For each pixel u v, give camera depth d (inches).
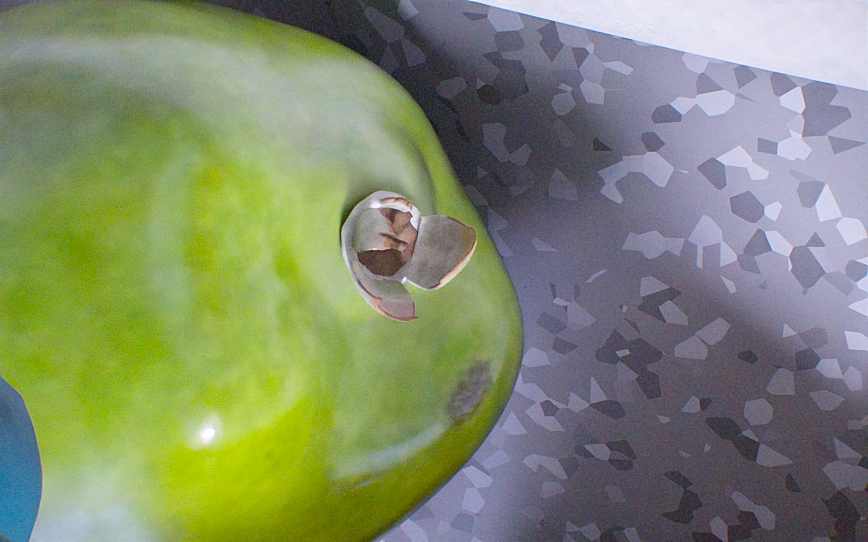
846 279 6.81
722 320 7.11
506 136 7.02
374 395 6.24
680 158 6.80
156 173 5.82
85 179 5.83
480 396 6.39
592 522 7.90
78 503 6.01
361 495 6.29
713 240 6.93
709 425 7.39
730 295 7.03
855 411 7.10
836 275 6.82
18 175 5.87
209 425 5.82
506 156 7.07
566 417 7.64
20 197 5.85
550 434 7.72
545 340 7.47
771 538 7.58
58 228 5.81
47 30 6.18
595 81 6.76
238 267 5.87
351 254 6.04
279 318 5.92
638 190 6.94
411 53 6.99
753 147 6.66
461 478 8.04
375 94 6.40
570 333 7.41
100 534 6.10
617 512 7.81
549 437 7.73
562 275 7.27
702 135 6.71
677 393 7.37
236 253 5.87
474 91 6.97
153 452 5.86
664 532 7.78
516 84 6.89
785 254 6.85
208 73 5.99
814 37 6.19
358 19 6.99
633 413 7.50
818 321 6.95
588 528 7.92
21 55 6.10
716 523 7.65
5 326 5.84
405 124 6.41
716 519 7.64
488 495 8.03
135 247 5.79
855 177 6.58
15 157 5.89
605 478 7.74
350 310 6.17
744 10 6.23
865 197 6.60
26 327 5.82
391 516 6.47
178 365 5.77
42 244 5.82
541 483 7.89
